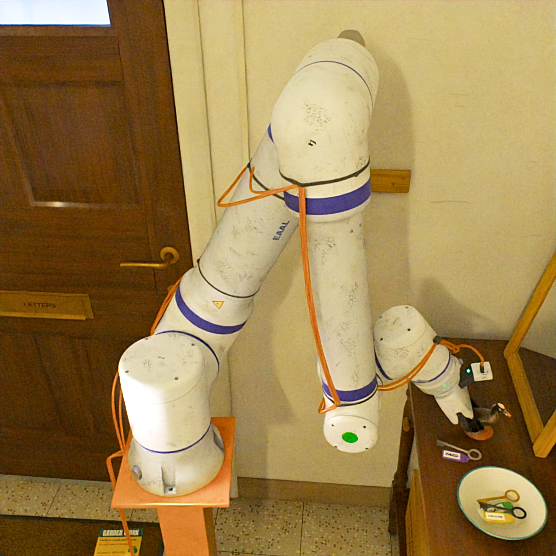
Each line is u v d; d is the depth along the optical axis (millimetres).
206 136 1457
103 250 1695
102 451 2198
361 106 825
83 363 1967
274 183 1019
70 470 2281
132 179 1573
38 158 1558
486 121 1386
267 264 1143
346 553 2058
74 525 2159
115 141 1512
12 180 1597
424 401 1474
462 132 1405
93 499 2251
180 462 1207
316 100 799
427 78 1344
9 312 1849
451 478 1292
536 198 1480
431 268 1622
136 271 1725
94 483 2304
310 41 1324
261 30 1321
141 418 1144
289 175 862
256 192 947
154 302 1783
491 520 1188
